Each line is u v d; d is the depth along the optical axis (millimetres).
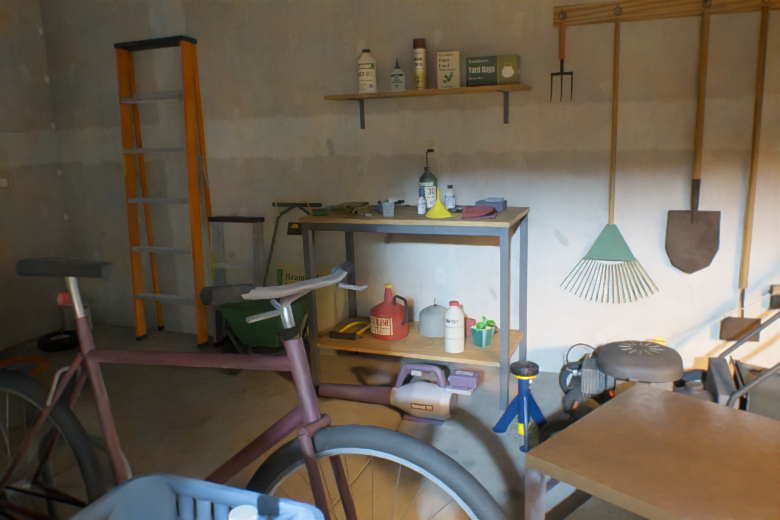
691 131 2728
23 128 3866
